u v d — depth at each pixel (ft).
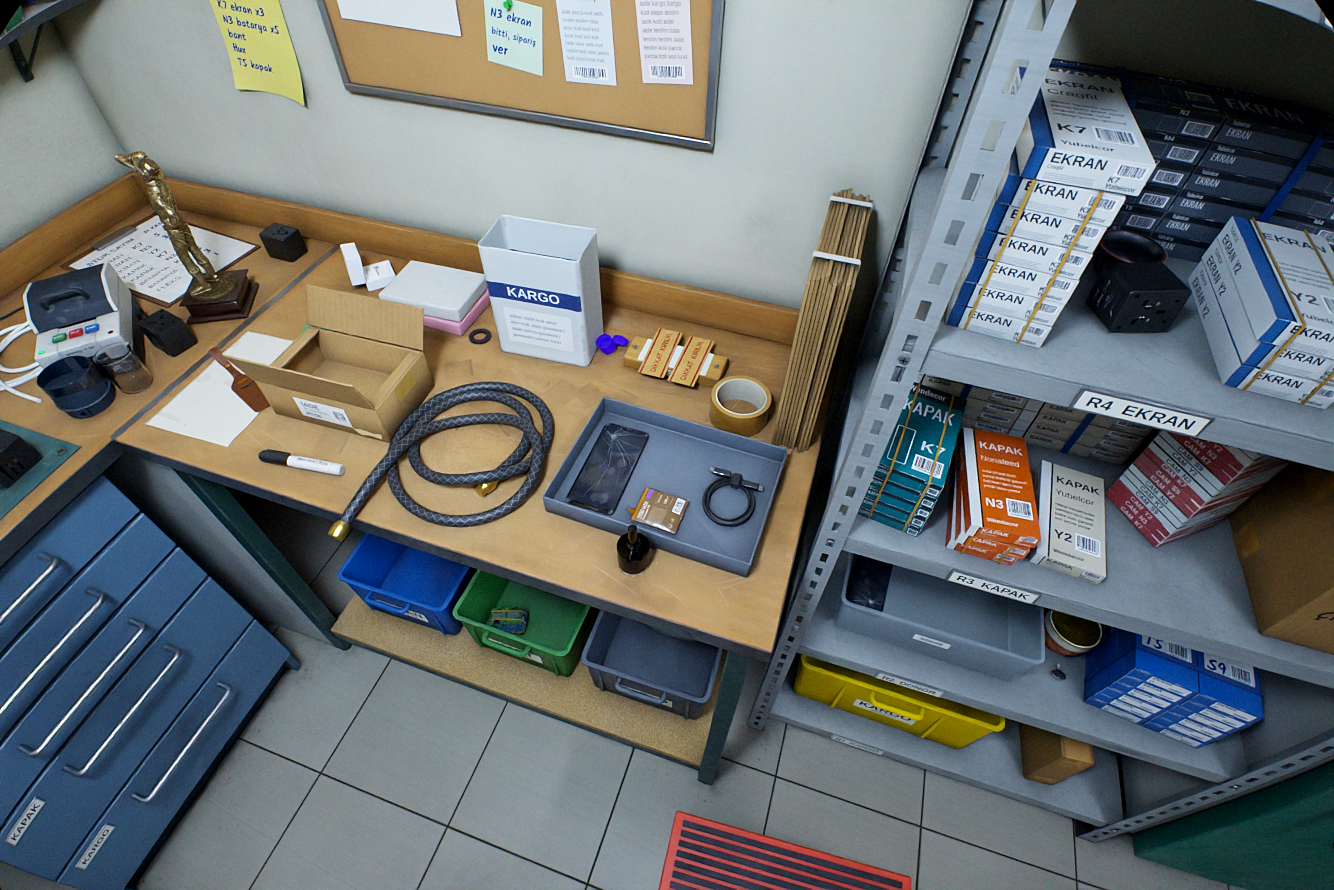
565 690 4.797
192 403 3.368
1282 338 1.793
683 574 2.784
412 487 3.049
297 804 4.635
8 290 3.944
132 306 3.700
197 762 4.361
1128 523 2.968
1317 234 2.176
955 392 3.176
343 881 4.341
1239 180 2.147
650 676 4.864
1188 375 1.975
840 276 2.522
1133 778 4.446
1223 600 2.719
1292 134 1.997
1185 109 2.059
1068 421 3.098
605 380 3.545
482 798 4.695
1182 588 2.753
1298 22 2.093
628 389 3.504
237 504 3.869
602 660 4.886
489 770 4.819
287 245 4.119
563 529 2.918
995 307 1.997
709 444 3.250
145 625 3.600
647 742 4.573
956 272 1.807
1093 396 1.960
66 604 3.237
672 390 3.506
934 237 1.754
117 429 3.243
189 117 4.050
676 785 4.785
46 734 3.282
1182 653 3.267
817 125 2.907
